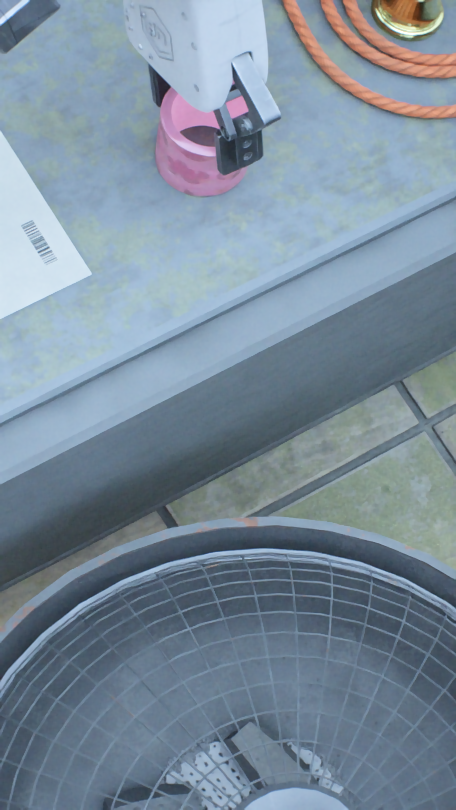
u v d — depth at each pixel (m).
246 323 0.941
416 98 0.986
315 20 0.996
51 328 0.909
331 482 1.484
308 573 1.148
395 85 0.987
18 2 0.712
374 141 0.972
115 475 1.139
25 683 1.101
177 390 0.927
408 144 0.975
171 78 0.831
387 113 0.980
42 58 0.965
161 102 0.918
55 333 0.908
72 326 0.911
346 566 1.111
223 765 1.182
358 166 0.965
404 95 0.986
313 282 0.954
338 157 0.966
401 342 1.281
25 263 0.919
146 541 1.093
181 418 1.060
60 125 0.951
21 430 0.904
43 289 0.915
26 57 0.964
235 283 0.930
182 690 1.183
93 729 1.158
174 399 0.940
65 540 1.323
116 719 1.166
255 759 1.163
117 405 0.915
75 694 1.148
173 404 0.975
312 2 1.000
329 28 0.995
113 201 0.939
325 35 0.993
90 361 0.905
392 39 0.998
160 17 0.792
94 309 0.915
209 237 0.939
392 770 1.186
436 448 1.508
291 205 0.952
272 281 0.935
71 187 0.939
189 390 0.939
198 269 0.931
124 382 0.920
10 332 0.905
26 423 0.906
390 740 1.188
